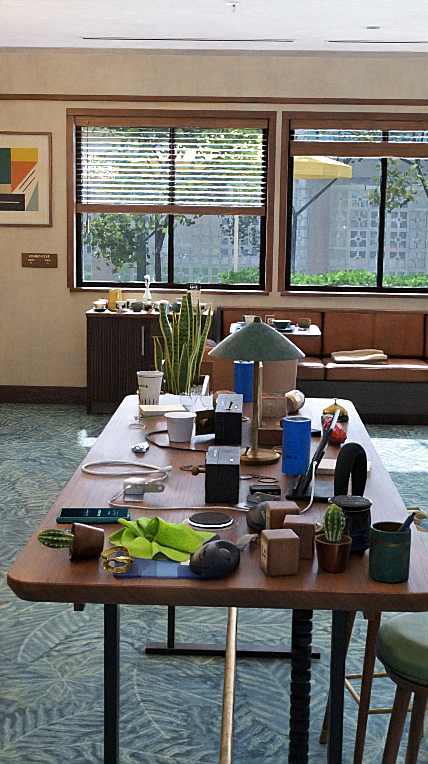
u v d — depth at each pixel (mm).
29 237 8540
